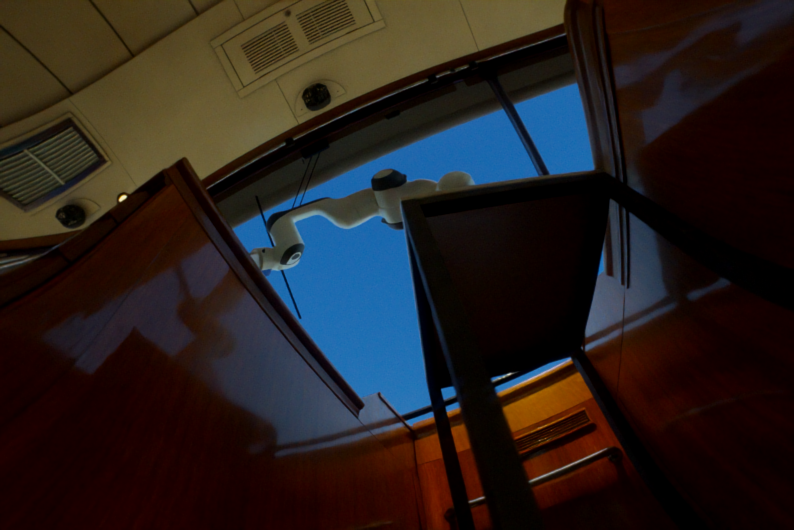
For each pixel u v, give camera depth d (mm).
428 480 1095
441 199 549
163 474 297
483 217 594
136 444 285
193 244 522
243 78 1300
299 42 1265
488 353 774
